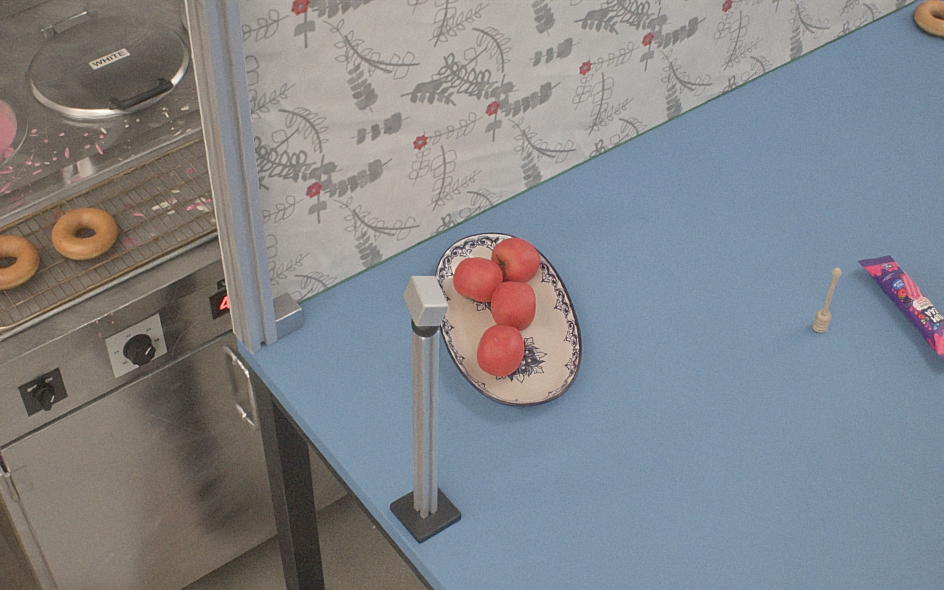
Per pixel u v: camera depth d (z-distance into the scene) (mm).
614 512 1549
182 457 2066
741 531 1533
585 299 1777
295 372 1681
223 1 1325
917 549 1517
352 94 1576
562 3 1706
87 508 1996
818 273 1820
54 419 1841
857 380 1691
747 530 1534
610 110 1920
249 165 1487
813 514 1550
